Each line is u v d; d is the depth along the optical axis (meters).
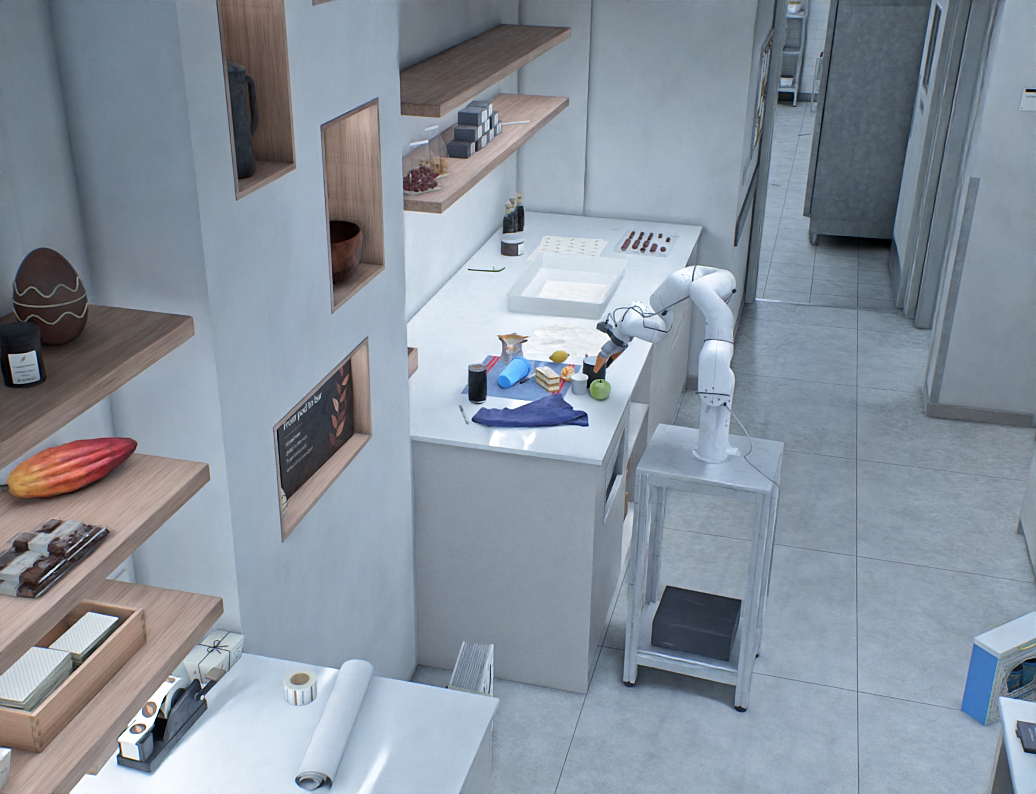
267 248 2.658
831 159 8.582
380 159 3.266
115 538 2.081
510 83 5.874
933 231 7.104
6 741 2.059
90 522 2.129
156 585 2.774
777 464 3.822
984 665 3.940
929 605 4.623
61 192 2.348
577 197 6.182
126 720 2.162
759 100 6.569
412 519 3.961
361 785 2.400
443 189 4.064
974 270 5.847
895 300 7.771
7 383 1.906
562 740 3.880
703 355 3.630
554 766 3.771
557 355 4.370
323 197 2.925
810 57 13.871
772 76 7.131
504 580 3.991
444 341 4.583
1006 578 4.810
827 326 7.355
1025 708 2.723
